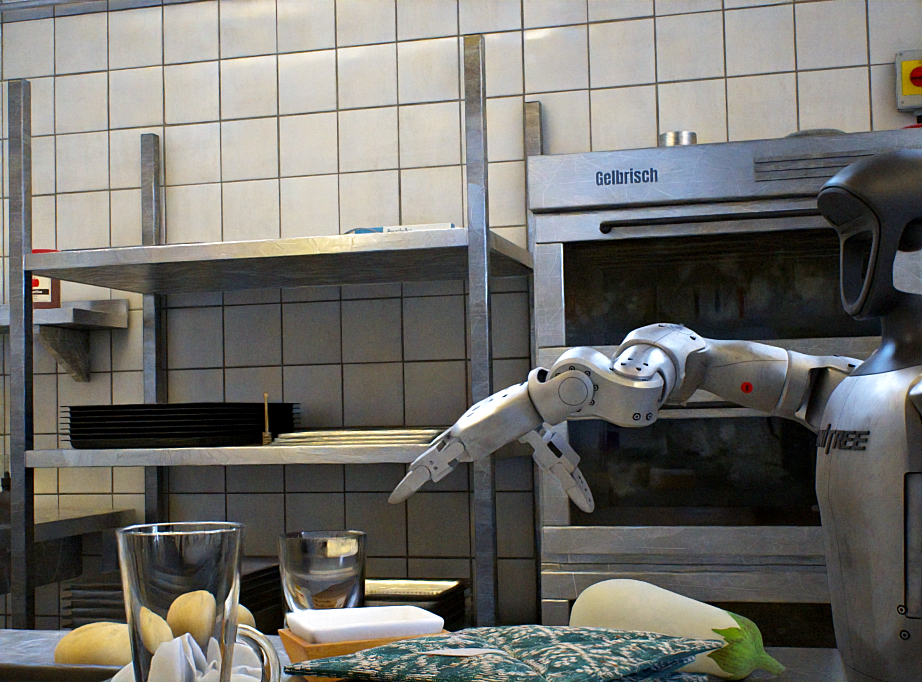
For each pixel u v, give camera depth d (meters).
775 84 2.916
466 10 3.107
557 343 2.372
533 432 1.222
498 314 3.058
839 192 1.162
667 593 1.065
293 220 3.199
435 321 3.096
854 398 1.165
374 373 3.130
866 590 1.127
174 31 3.302
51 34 3.392
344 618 1.122
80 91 3.363
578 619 1.073
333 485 3.145
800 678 1.041
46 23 3.397
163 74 3.307
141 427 2.625
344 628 1.042
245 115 3.242
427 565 3.077
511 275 3.008
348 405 3.144
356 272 2.873
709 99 2.952
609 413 1.180
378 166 3.148
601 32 3.022
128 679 0.913
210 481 3.227
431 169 3.114
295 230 3.196
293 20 3.219
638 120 2.992
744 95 2.933
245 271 2.805
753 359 1.303
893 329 1.175
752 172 2.297
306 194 3.193
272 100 3.225
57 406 3.347
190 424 2.613
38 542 3.034
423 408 3.095
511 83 3.071
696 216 2.270
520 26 3.072
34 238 3.381
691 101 2.962
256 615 2.836
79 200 3.351
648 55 2.992
